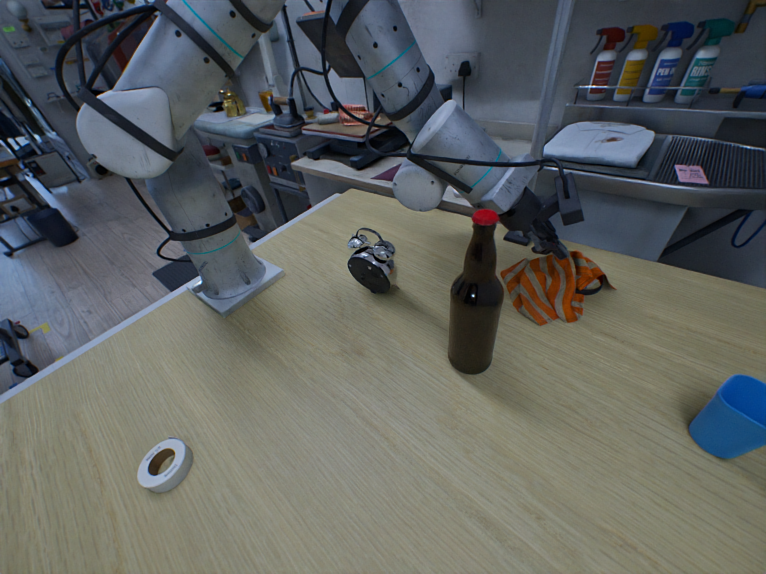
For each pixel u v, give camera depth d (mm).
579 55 1070
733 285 617
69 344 1907
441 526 389
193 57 441
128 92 444
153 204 3412
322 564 376
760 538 348
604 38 1009
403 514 403
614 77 1045
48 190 4114
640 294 627
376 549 380
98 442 528
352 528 398
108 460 502
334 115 1339
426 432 476
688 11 876
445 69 1336
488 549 368
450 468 436
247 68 2215
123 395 593
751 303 580
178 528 421
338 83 1782
